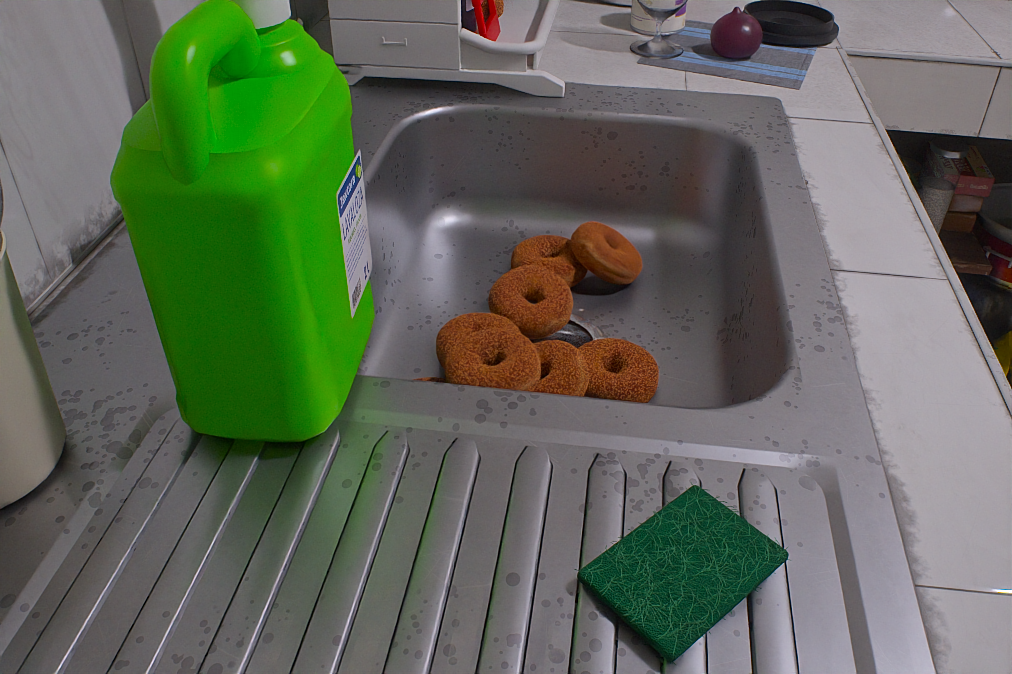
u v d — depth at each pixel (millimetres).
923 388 583
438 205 1008
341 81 511
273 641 427
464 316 829
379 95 981
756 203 799
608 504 496
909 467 524
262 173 420
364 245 577
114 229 750
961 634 430
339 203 509
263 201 423
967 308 657
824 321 638
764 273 721
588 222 928
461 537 480
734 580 444
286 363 487
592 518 488
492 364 753
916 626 430
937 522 489
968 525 487
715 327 853
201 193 419
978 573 460
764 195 794
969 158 1647
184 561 462
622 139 953
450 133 971
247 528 485
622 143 956
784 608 439
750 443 536
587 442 540
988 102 1143
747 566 451
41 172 653
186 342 482
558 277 879
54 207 673
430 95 981
